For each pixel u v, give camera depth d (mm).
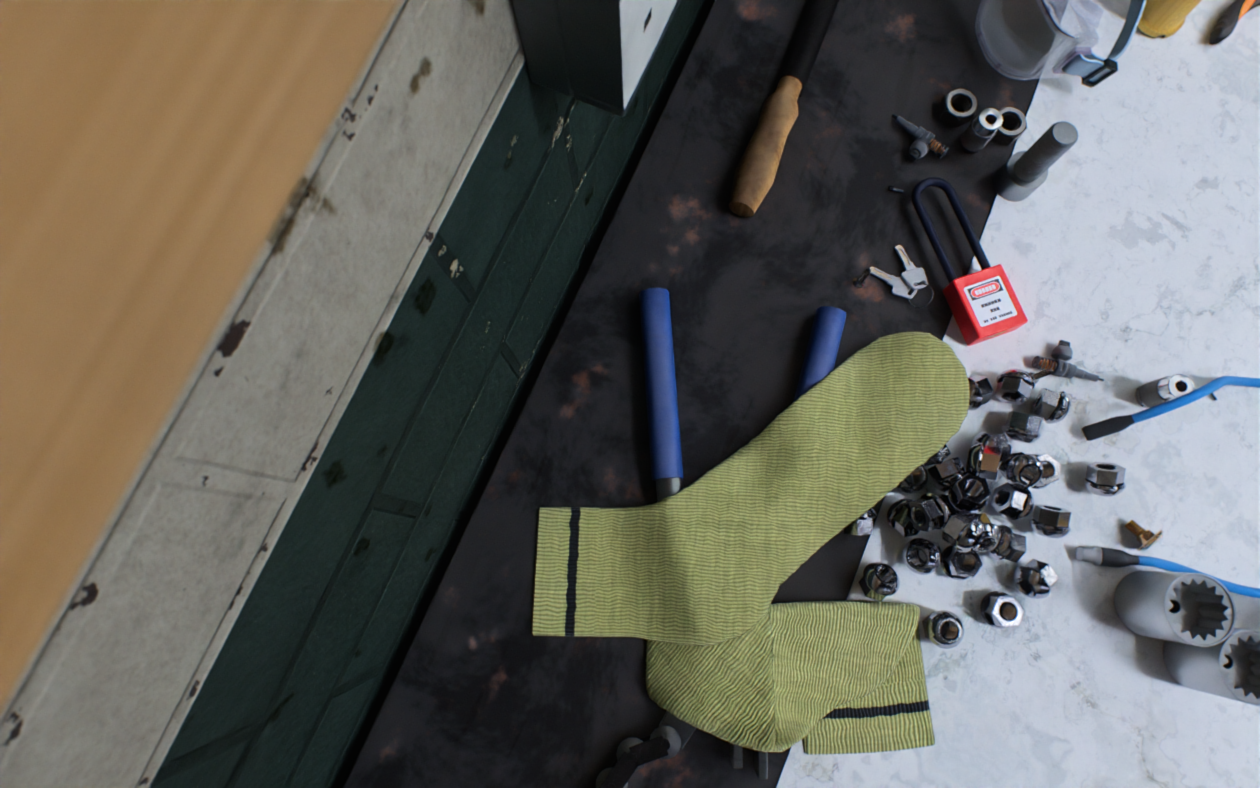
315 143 91
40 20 55
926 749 451
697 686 436
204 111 73
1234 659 436
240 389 204
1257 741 451
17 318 63
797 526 457
